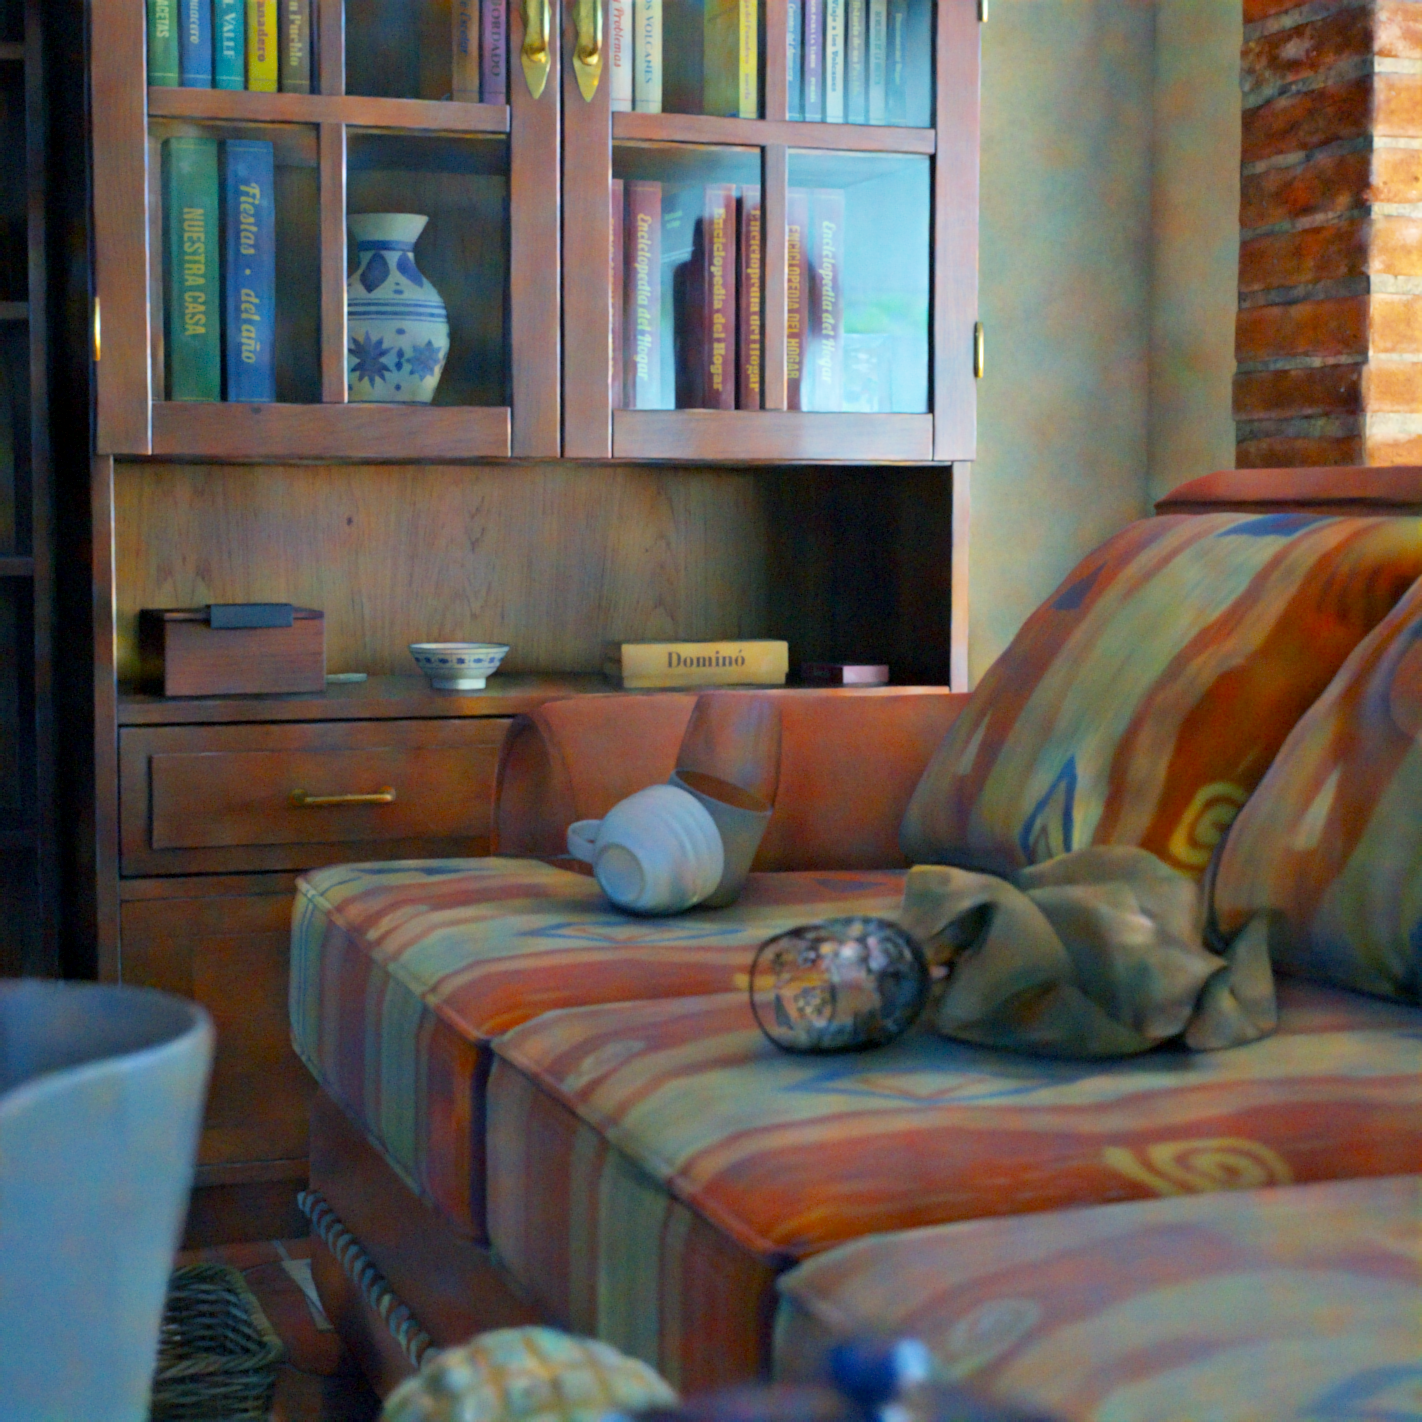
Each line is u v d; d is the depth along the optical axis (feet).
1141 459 11.032
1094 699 6.398
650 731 7.277
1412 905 4.907
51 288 9.532
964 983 4.715
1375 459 9.418
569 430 8.856
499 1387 2.779
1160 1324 3.147
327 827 8.746
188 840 8.598
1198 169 10.584
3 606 9.536
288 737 8.697
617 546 10.199
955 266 9.272
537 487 10.076
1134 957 4.690
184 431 8.438
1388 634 5.539
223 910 8.686
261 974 8.734
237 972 8.707
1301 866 5.256
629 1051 4.749
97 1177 2.327
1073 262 10.860
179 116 8.369
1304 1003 5.128
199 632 8.875
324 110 8.510
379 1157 6.724
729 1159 4.088
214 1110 8.717
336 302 8.571
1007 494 10.842
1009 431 10.823
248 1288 6.750
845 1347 1.366
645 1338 4.221
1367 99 9.331
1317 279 9.671
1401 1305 3.217
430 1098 5.569
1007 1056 4.700
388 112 8.578
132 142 8.316
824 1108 4.291
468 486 9.987
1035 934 4.711
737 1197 3.948
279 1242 8.932
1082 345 10.903
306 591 9.815
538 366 8.804
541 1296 4.843
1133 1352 3.060
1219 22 10.404
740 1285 3.828
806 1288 3.589
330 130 8.522
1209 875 5.636
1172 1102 4.289
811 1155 4.032
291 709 8.703
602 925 6.061
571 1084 4.738
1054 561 10.936
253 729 8.657
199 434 8.454
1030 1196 3.915
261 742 8.669
